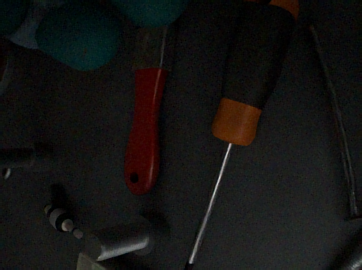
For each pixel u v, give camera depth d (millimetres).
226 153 177
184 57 187
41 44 67
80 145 264
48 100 276
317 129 156
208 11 167
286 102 161
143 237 214
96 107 243
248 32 132
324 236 170
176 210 224
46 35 63
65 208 296
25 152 269
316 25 134
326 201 164
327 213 166
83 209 281
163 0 60
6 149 254
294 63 150
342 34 128
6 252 394
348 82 136
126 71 217
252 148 181
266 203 185
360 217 147
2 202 372
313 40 134
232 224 202
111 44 71
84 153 263
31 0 54
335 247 168
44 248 334
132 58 210
